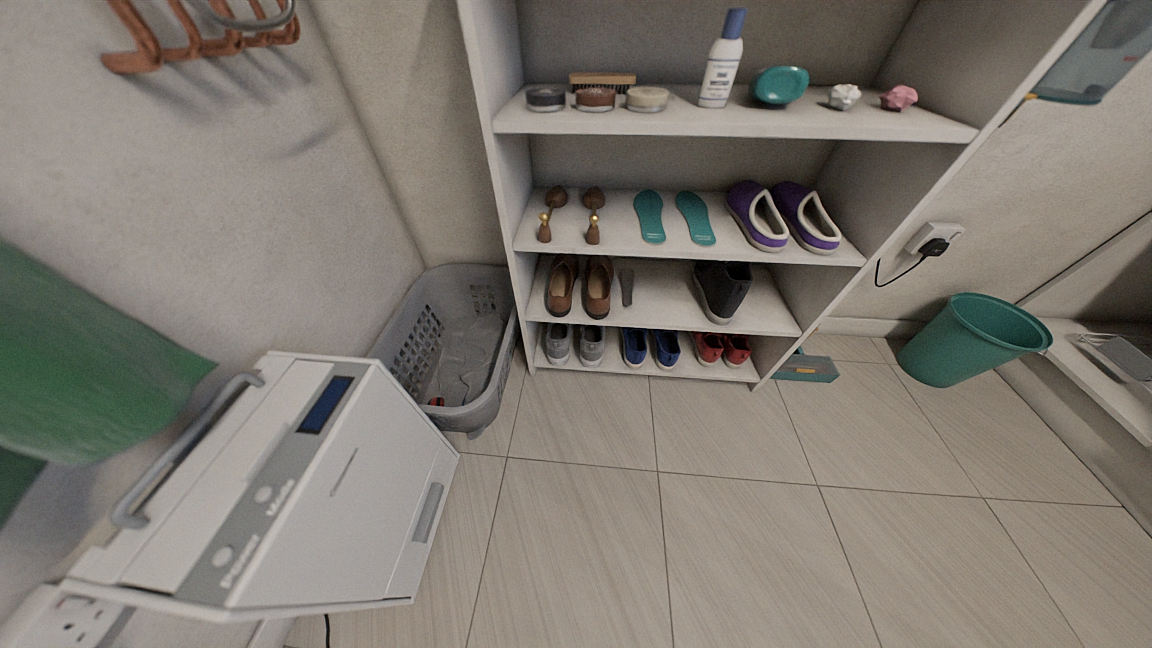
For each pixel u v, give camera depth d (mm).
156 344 352
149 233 423
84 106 358
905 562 718
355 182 792
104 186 379
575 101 574
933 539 746
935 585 687
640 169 816
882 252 601
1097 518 759
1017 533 747
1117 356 830
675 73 659
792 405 1001
